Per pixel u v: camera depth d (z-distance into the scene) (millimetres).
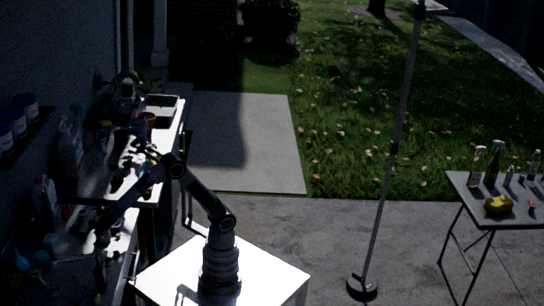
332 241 3604
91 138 2869
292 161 4607
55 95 2428
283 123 5332
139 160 2693
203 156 4546
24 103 1771
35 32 2080
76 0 2604
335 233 3694
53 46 2322
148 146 2196
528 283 3263
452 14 2002
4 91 1809
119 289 1917
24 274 1750
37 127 1819
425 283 3247
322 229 3726
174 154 1763
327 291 3129
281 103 5823
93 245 1831
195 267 2229
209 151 4640
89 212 2224
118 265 1931
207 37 6048
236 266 2079
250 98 5879
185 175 1783
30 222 1970
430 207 4110
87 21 2895
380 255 3495
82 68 2869
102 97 3174
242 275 2147
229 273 2066
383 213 3979
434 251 3571
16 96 1814
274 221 3767
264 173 4372
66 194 2330
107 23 3357
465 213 4062
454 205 4164
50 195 2082
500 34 1503
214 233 2015
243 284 2161
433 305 3054
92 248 2003
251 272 2236
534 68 1358
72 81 2693
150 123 2912
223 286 2074
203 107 5533
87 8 2848
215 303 2039
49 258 1881
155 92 5393
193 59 6108
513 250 3621
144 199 2367
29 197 2126
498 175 3140
